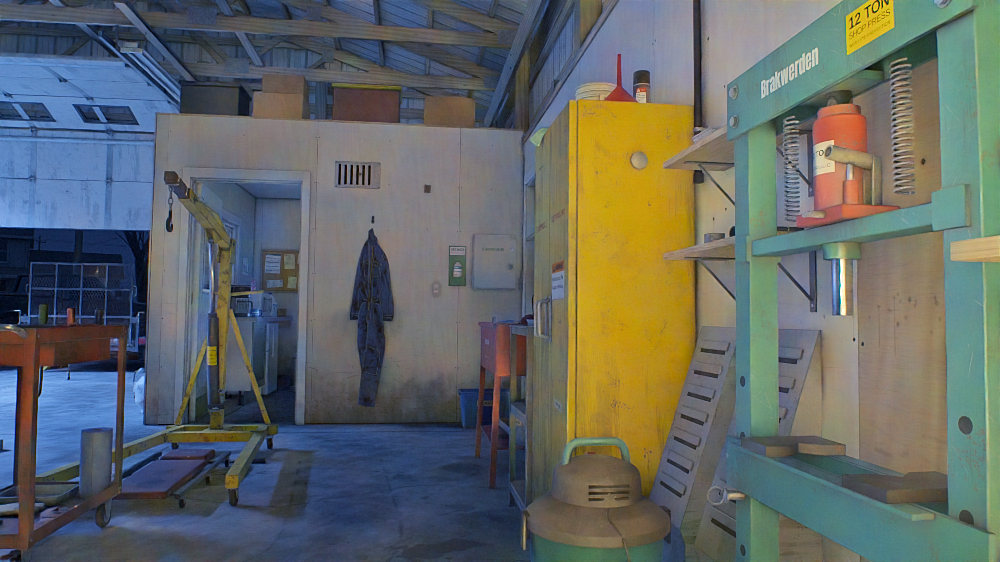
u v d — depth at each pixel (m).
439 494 3.421
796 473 1.095
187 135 5.512
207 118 5.541
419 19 7.406
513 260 5.684
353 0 7.488
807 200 1.618
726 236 2.039
